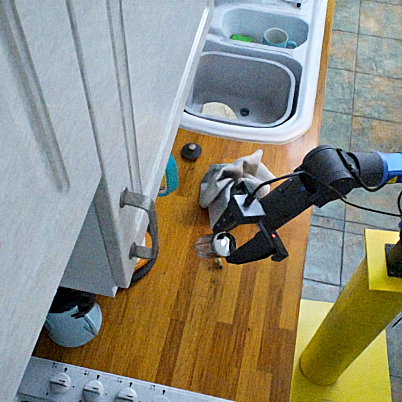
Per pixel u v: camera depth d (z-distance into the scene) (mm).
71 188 411
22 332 368
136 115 575
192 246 1275
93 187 468
